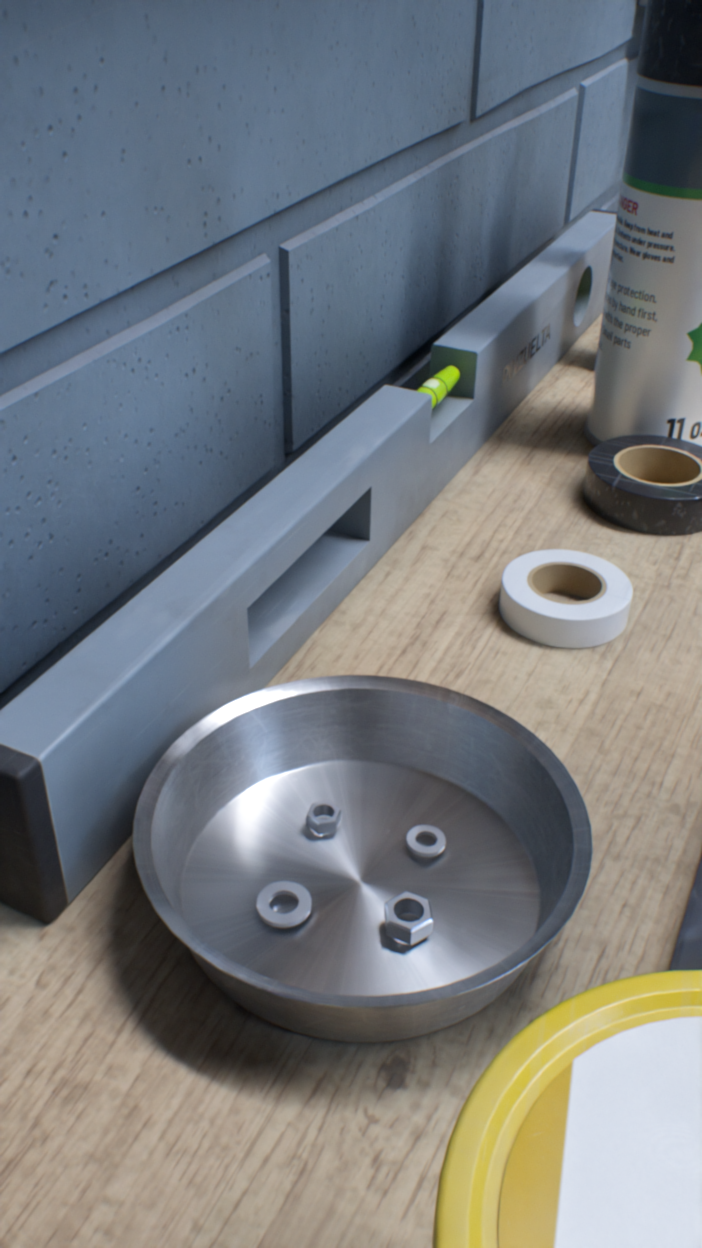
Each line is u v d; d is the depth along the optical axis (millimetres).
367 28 451
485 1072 184
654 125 489
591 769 379
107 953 316
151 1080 284
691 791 371
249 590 382
